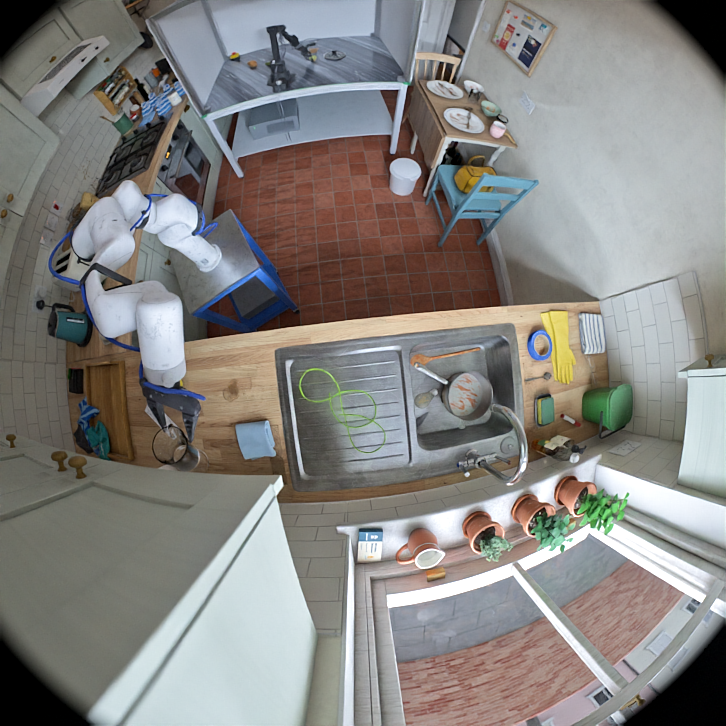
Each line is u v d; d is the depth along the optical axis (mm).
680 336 429
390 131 1656
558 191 944
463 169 1235
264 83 1103
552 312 835
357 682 195
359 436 819
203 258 872
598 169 633
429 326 844
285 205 1838
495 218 1452
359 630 337
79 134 583
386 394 830
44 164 341
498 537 474
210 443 808
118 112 758
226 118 1713
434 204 1844
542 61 543
